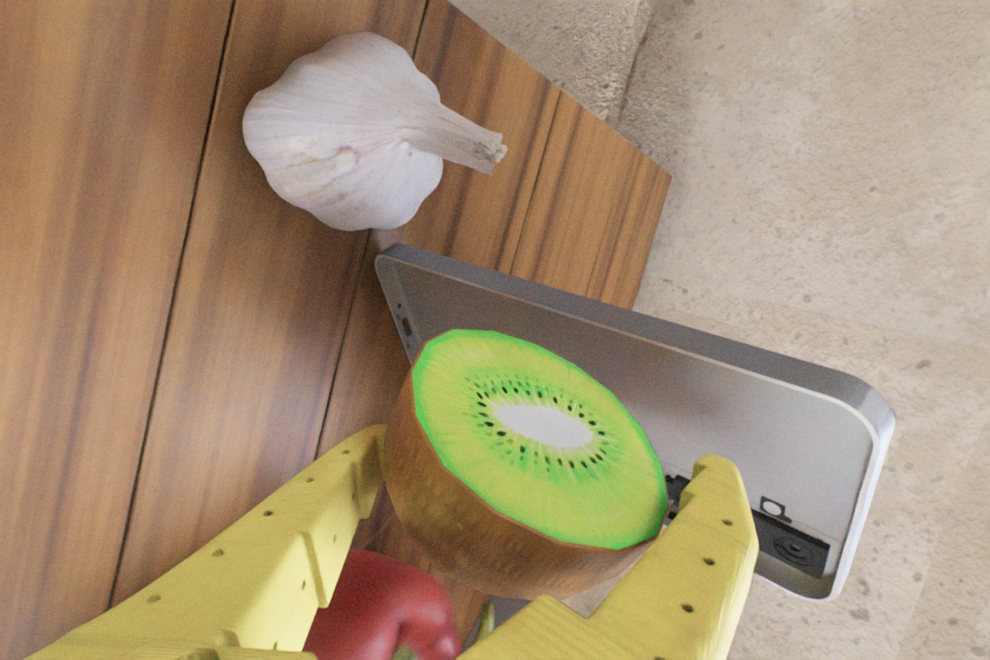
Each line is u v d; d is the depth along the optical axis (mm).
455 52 218
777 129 360
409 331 241
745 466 154
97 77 140
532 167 270
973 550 288
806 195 347
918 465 303
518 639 57
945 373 300
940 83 311
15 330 141
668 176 373
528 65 249
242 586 79
